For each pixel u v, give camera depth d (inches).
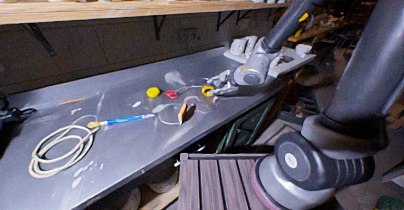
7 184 15.77
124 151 19.29
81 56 26.98
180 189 16.45
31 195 14.98
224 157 20.13
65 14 15.62
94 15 17.07
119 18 27.11
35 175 16.25
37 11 14.36
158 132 22.01
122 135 21.41
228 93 30.94
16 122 23.03
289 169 11.89
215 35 43.75
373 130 8.04
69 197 14.91
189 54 41.07
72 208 14.23
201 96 29.84
